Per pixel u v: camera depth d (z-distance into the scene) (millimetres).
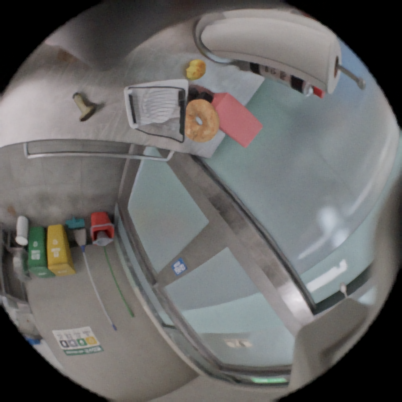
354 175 1516
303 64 60
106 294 1231
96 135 202
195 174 533
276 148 2673
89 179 1043
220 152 1890
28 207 642
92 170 1003
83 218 1308
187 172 564
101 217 1378
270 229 3333
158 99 202
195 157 573
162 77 183
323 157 2136
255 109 1504
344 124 1435
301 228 2449
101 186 1193
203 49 151
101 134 208
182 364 828
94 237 1444
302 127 2390
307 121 2242
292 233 2876
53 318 471
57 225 1061
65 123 140
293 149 2698
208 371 639
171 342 954
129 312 1195
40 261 648
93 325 800
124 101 186
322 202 2274
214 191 476
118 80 146
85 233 1419
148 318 1270
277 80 196
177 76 194
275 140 2571
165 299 896
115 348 698
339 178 1874
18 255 447
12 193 407
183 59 165
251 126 268
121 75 141
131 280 1411
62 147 662
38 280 663
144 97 179
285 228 3022
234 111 241
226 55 151
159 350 933
